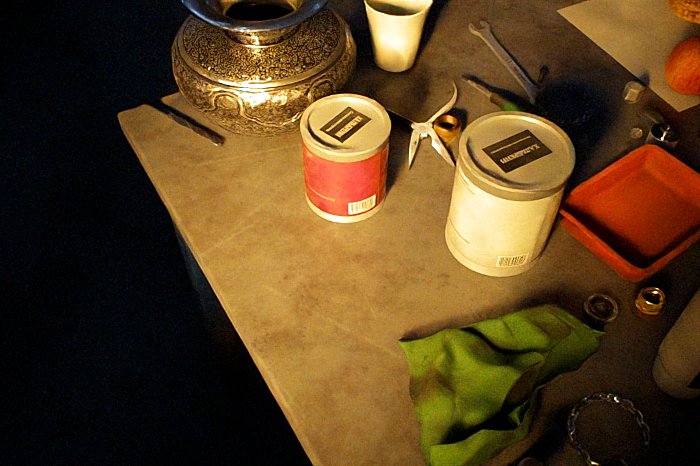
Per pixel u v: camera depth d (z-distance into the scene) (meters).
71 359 1.549
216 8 0.709
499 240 0.651
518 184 0.605
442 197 0.760
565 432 0.594
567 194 0.724
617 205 0.749
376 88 0.873
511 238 0.647
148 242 1.756
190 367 1.539
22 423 1.455
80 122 2.030
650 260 0.704
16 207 1.825
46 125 2.021
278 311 0.667
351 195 0.703
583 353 0.637
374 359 0.635
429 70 0.896
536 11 0.980
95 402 1.486
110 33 2.300
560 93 0.870
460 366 0.613
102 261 1.718
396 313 0.666
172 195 0.758
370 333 0.652
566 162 0.622
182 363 1.545
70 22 2.336
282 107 0.717
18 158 1.937
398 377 0.624
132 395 1.496
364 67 0.899
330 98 0.706
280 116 0.725
